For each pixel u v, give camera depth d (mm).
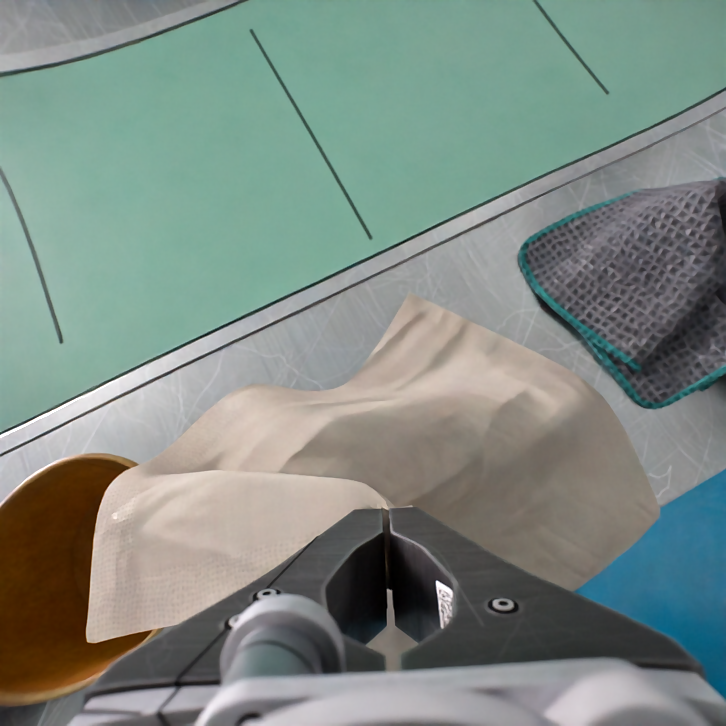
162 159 388
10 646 243
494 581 90
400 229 364
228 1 432
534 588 87
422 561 110
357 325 344
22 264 366
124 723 60
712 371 303
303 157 384
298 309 348
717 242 283
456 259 356
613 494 302
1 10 426
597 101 392
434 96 397
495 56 408
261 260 360
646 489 306
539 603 81
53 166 389
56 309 354
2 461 325
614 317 325
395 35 417
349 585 106
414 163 380
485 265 354
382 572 121
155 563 152
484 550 106
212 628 77
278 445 202
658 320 309
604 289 328
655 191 338
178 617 143
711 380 303
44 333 350
